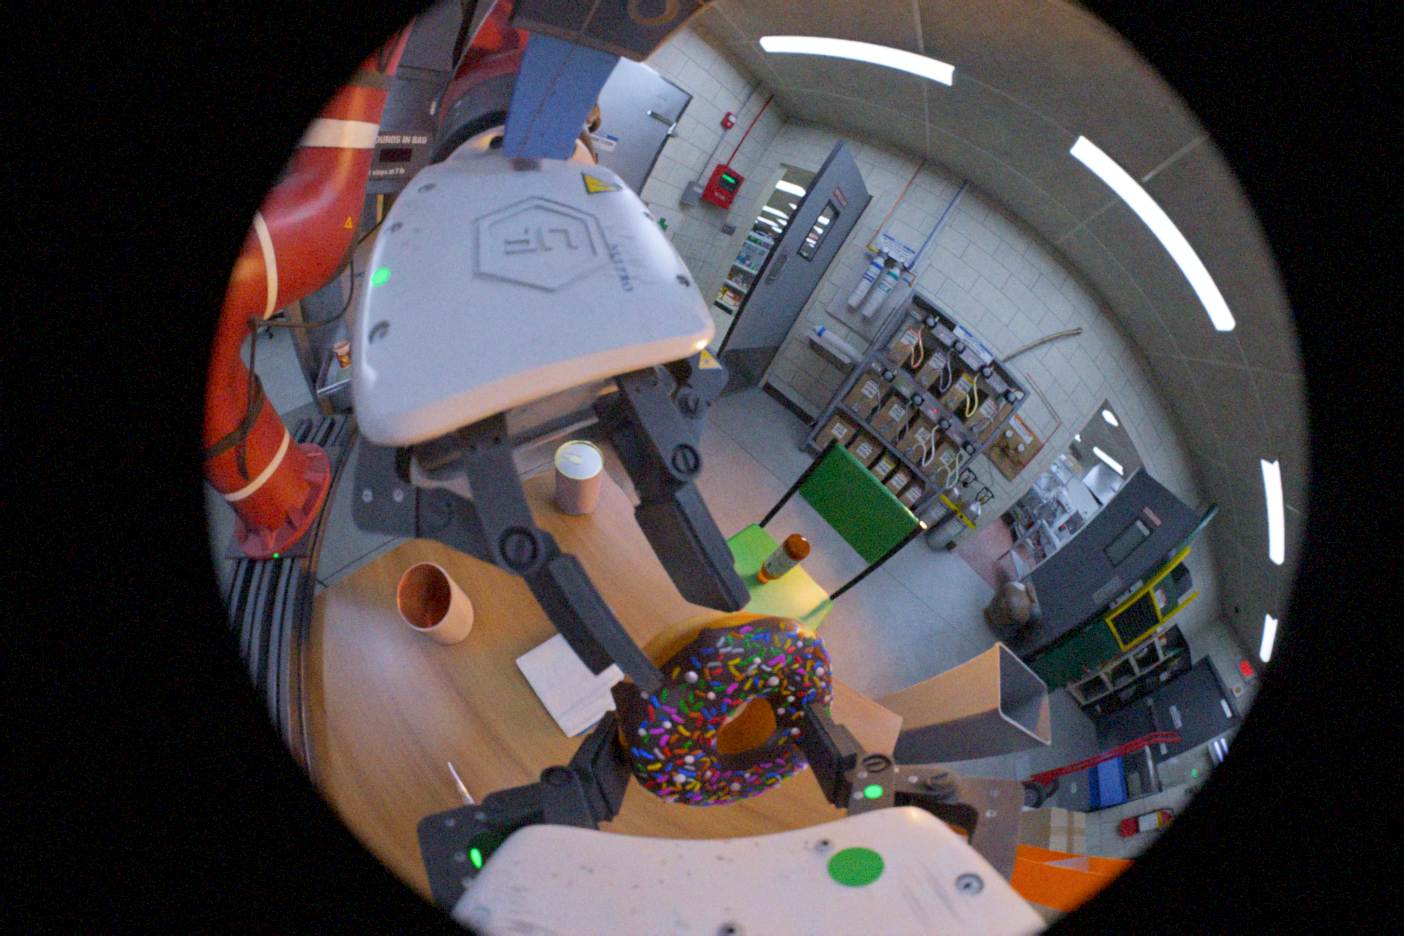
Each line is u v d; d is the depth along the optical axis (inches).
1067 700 55.08
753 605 29.36
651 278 2.73
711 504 60.96
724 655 3.35
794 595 32.64
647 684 2.04
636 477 3.59
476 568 10.04
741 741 3.57
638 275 2.61
